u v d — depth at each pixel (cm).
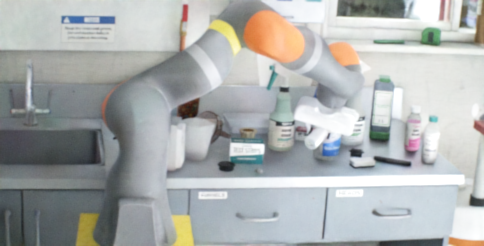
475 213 342.0
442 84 367.2
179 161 290.0
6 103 334.0
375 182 299.8
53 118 339.2
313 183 295.7
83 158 330.9
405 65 361.7
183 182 287.1
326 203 300.1
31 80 306.9
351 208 302.0
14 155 325.6
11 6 324.0
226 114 350.5
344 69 274.1
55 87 336.0
